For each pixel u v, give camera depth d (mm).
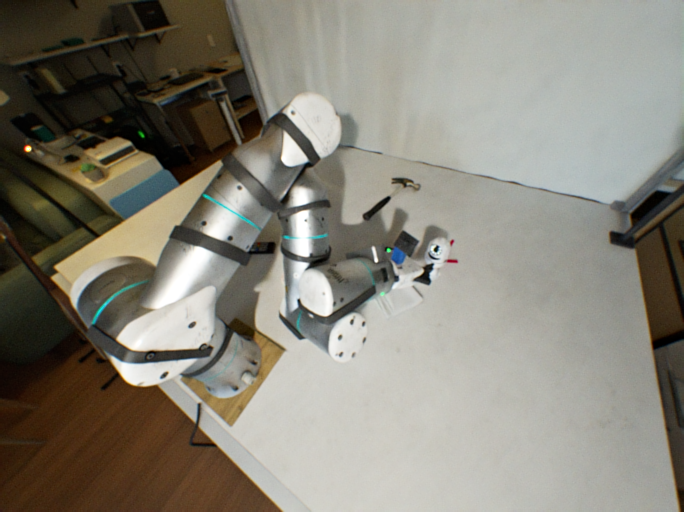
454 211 1008
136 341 294
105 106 2519
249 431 584
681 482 676
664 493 469
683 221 1031
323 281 415
